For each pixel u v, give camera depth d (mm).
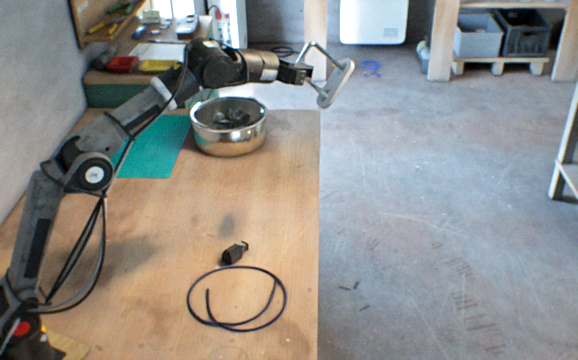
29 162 1568
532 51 4076
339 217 2768
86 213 1457
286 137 1756
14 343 992
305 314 1167
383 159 3189
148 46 2112
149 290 1230
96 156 906
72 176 900
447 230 2675
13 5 1478
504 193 2907
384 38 4396
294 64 1058
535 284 2379
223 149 1650
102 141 920
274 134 1773
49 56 1674
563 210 2784
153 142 1741
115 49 2064
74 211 1465
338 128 3488
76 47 1859
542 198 2867
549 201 2846
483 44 3981
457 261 2500
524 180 3000
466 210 2797
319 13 3802
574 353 2089
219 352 1092
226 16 3863
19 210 1472
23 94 1535
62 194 926
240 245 1299
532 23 4251
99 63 1916
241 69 1000
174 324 1151
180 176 1589
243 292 1220
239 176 1584
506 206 2818
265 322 1151
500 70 4057
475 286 2373
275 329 1136
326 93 1177
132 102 952
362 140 3364
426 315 2249
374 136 3400
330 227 2706
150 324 1152
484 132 3418
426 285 2383
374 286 2383
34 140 1594
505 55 4005
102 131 920
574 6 3707
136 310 1183
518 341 2137
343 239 2633
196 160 1656
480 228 2682
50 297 967
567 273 2429
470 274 2431
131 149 1709
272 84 4014
